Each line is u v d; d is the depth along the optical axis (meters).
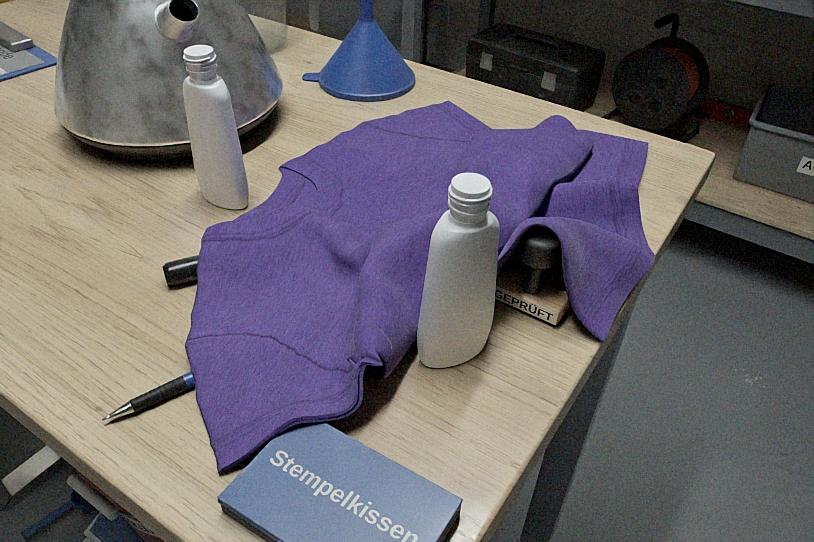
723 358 1.611
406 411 0.405
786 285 1.835
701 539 1.243
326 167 0.614
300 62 0.811
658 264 1.889
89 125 0.585
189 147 0.600
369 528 0.330
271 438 0.369
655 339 1.655
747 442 1.420
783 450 1.406
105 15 0.552
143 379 0.418
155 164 0.617
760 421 1.465
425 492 0.346
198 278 0.478
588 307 0.458
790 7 1.374
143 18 0.553
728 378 1.561
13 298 0.471
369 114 0.709
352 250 0.490
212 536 0.339
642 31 2.162
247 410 0.392
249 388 0.404
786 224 1.635
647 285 1.816
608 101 2.145
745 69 2.045
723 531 1.257
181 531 0.340
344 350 0.427
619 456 1.384
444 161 0.627
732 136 1.989
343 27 2.691
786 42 1.940
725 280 1.843
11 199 0.566
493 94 0.757
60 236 0.528
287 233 0.505
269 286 0.483
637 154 0.650
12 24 0.888
